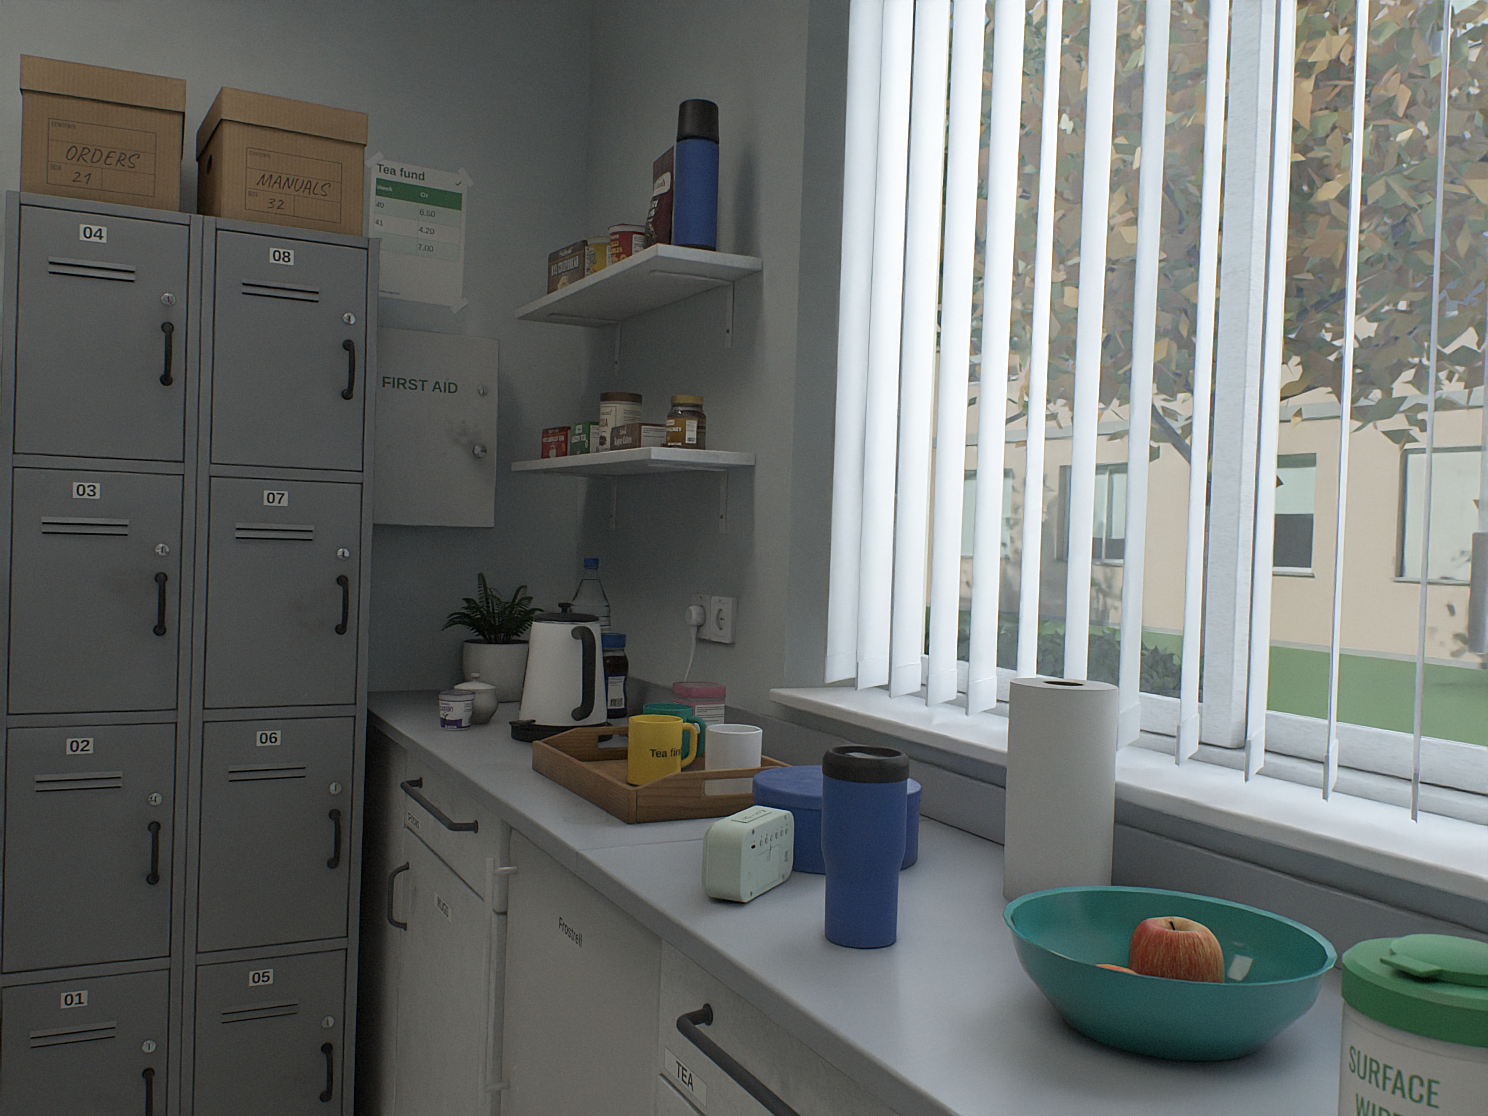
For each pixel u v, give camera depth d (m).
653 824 1.656
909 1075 0.916
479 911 1.937
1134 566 1.552
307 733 2.368
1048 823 1.329
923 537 1.995
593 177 3.019
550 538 3.047
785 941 1.202
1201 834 1.349
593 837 1.578
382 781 2.565
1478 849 1.145
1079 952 1.117
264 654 2.330
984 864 1.515
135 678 2.236
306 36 2.766
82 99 2.238
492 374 2.840
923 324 1.961
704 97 2.480
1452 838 1.187
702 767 2.016
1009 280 1.821
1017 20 1.801
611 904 1.499
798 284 2.136
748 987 1.119
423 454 2.777
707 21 2.475
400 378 2.749
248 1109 2.344
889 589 2.078
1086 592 1.661
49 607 2.173
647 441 2.332
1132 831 1.415
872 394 1.990
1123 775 1.449
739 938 1.206
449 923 2.088
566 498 3.062
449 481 2.804
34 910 2.177
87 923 2.214
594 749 2.039
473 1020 1.950
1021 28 1.813
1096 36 1.587
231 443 2.294
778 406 2.187
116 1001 2.239
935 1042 0.977
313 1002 2.390
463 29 2.918
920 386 1.961
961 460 1.906
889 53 1.993
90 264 2.181
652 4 2.720
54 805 2.186
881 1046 0.965
